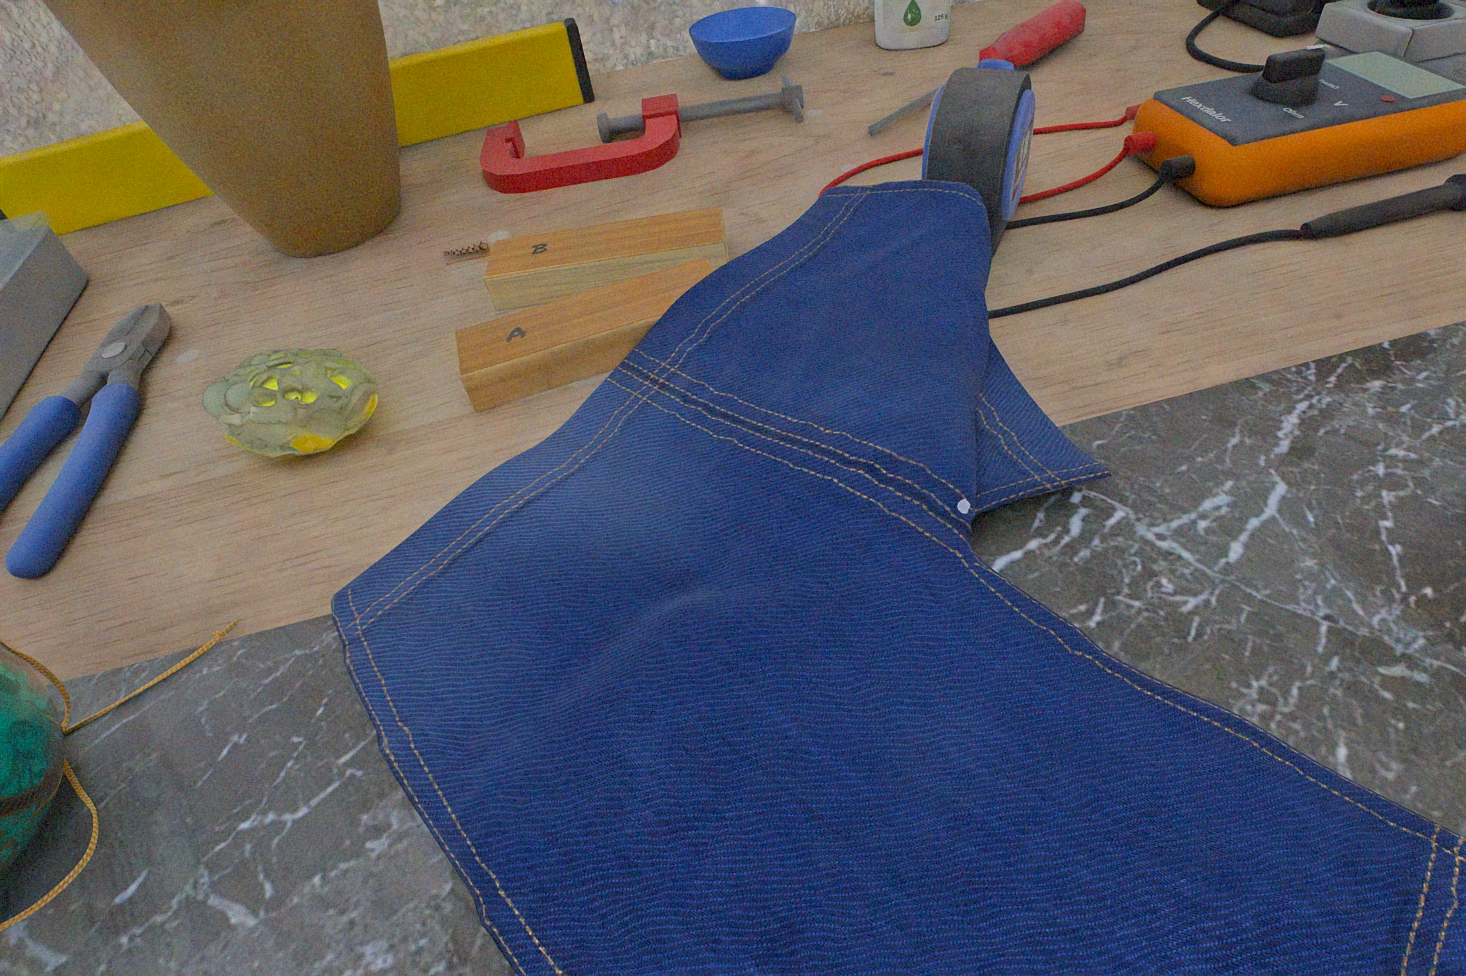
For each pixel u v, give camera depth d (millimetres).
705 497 253
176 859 195
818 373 273
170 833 200
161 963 177
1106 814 174
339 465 299
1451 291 296
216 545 276
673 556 242
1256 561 220
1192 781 175
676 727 192
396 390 328
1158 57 489
